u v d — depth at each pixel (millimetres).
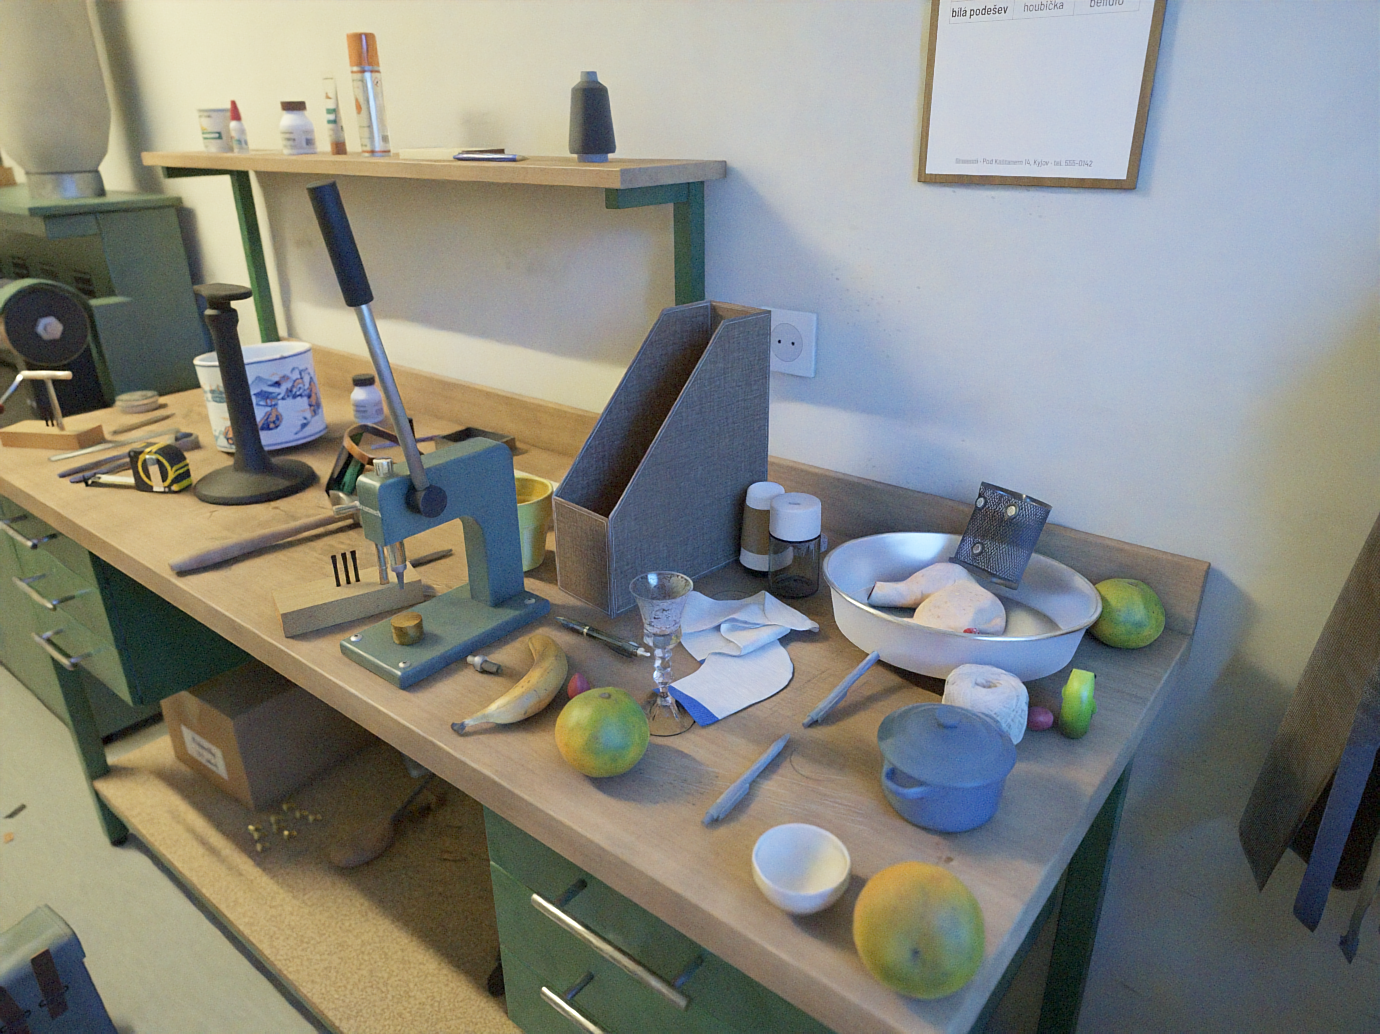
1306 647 950
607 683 927
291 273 1956
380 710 895
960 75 981
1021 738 823
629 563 1038
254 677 1859
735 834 731
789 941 637
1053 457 1053
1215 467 951
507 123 1427
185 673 1595
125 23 2067
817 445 1252
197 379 2248
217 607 1083
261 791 1815
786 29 1095
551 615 1054
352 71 1406
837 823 741
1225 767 1040
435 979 1464
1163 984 1176
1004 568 1004
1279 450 910
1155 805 1107
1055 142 943
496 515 1007
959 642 862
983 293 1045
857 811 753
